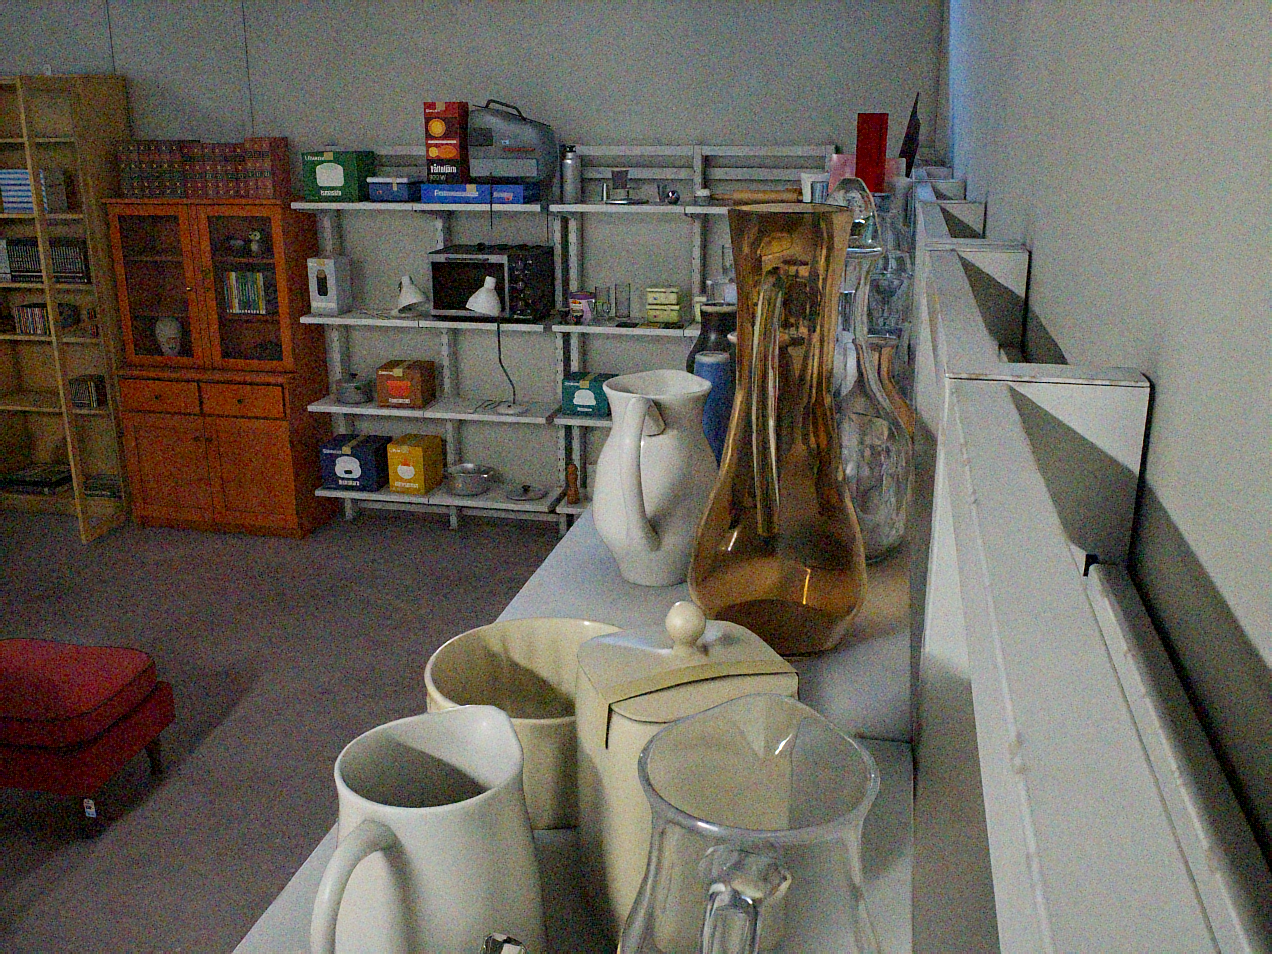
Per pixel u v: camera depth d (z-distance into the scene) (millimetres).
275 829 3167
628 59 4783
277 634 4369
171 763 3492
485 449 5437
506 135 4636
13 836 3129
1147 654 486
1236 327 435
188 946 2713
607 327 4742
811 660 754
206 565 5046
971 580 369
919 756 640
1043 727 248
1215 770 399
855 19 4548
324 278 5024
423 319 4946
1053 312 938
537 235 5085
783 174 4760
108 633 4379
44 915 2816
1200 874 359
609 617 821
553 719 549
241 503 5347
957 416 510
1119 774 230
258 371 5225
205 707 3827
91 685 3147
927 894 664
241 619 4501
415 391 5063
